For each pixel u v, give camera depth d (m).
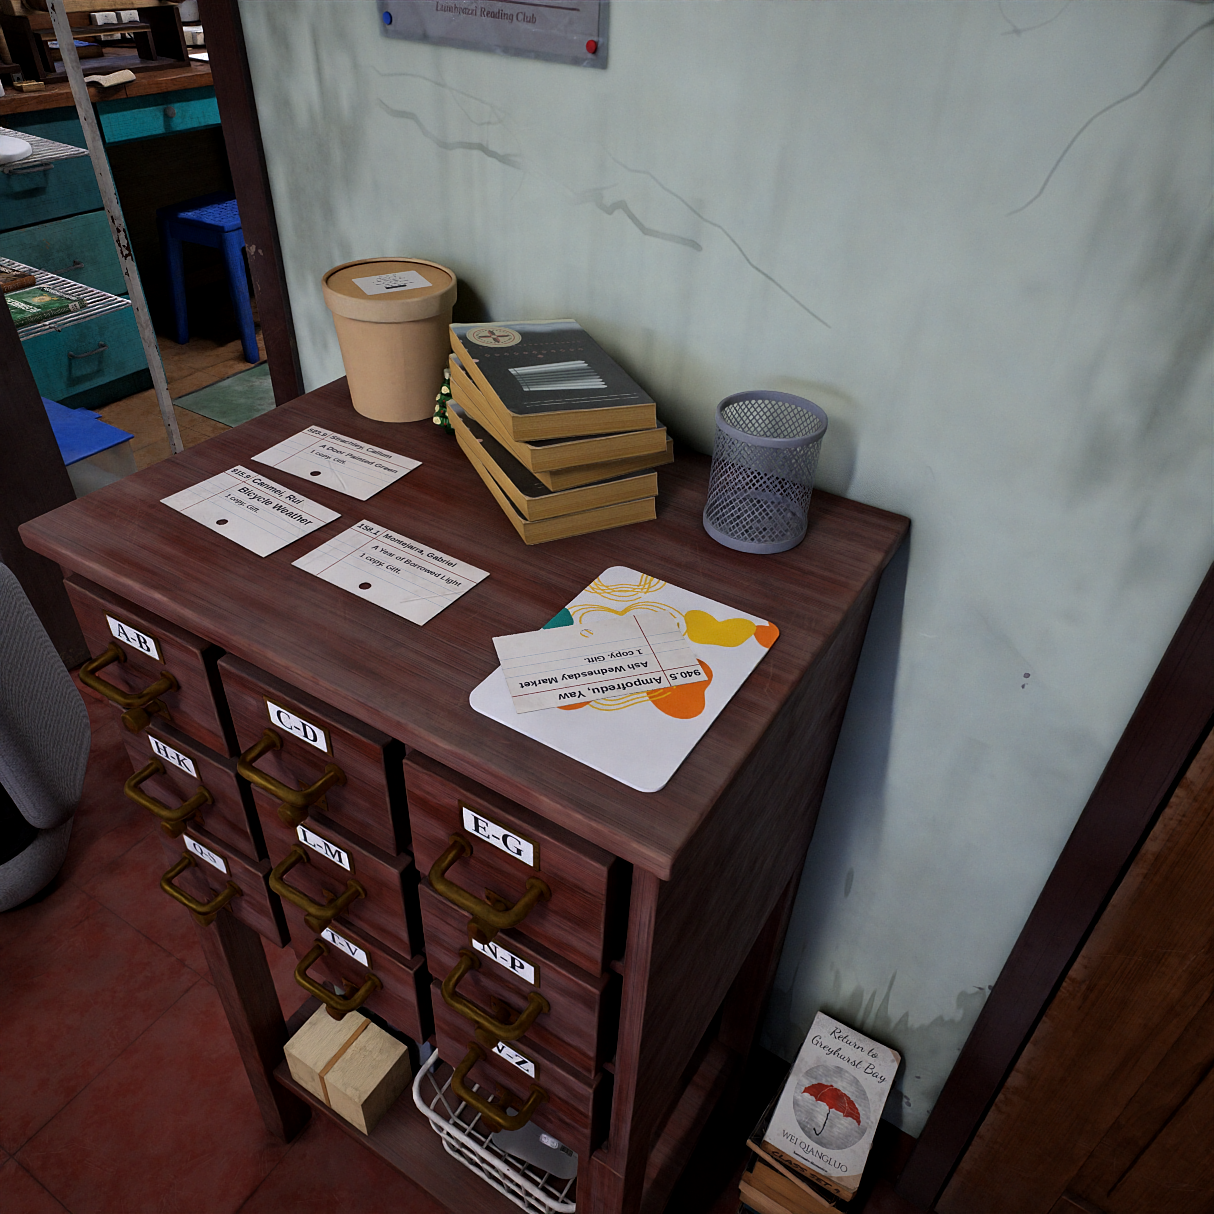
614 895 0.564
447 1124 1.035
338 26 0.845
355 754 0.624
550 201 0.818
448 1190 1.104
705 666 0.620
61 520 0.735
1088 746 0.805
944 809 0.922
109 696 0.702
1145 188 0.593
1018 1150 1.107
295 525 0.738
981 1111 1.105
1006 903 0.940
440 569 0.699
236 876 0.857
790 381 0.782
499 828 0.571
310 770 0.671
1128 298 0.626
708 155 0.725
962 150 0.634
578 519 0.736
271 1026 1.166
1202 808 0.771
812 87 0.663
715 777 0.547
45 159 1.873
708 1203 1.267
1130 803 0.800
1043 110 0.601
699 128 0.719
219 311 3.680
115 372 2.968
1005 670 0.810
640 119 0.740
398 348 0.835
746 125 0.699
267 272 1.037
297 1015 1.262
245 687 0.660
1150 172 0.588
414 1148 1.138
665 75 0.713
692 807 0.529
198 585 0.675
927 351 0.711
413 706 0.585
